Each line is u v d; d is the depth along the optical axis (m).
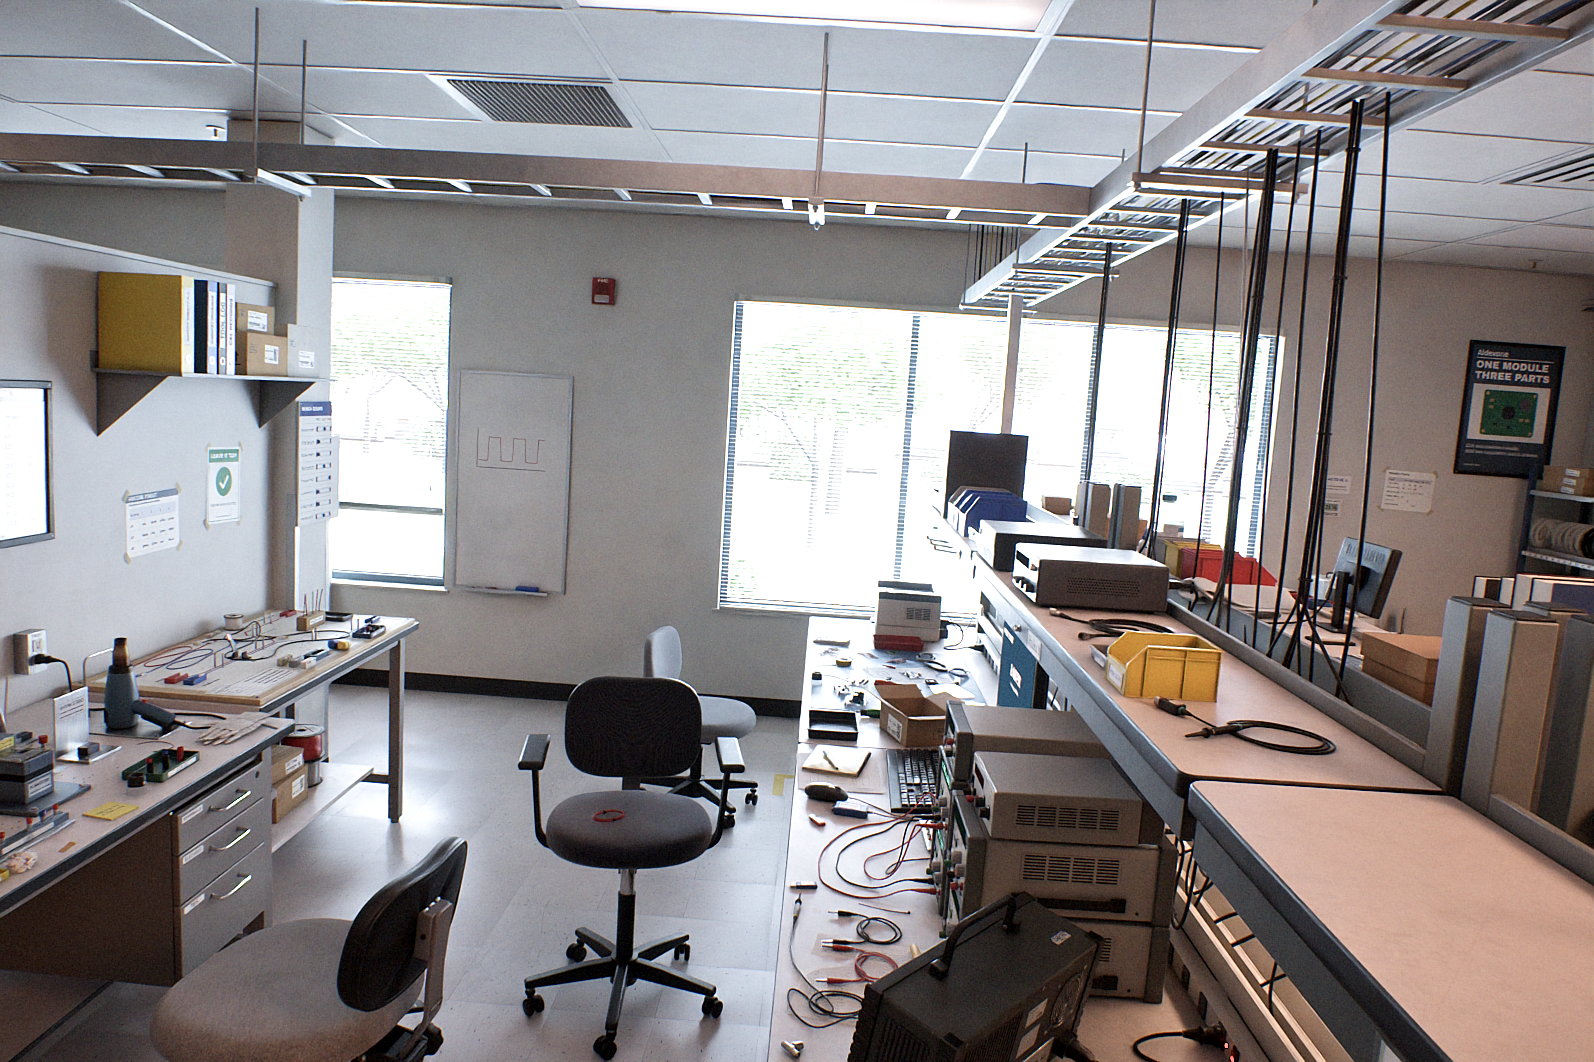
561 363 5.897
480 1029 2.953
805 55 2.955
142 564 3.440
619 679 3.223
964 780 2.058
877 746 3.107
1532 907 0.900
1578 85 2.712
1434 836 1.053
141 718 2.900
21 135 2.872
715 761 5.277
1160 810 1.300
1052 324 5.897
